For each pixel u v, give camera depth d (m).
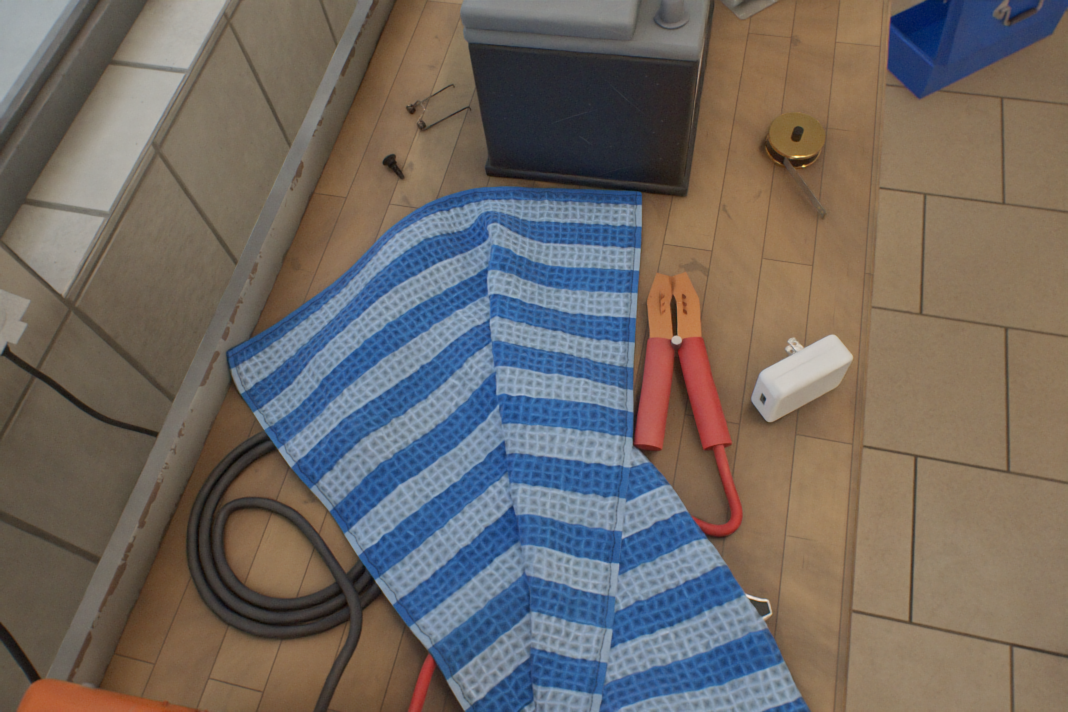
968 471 1.433
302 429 0.668
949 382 1.510
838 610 0.587
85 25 0.940
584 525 0.618
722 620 0.566
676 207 0.757
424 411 0.673
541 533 0.606
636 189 0.763
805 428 0.651
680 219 0.750
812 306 0.699
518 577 0.597
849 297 0.700
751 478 0.636
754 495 0.629
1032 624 1.313
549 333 0.692
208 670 0.602
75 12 0.934
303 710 0.585
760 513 0.623
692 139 0.776
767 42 0.841
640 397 0.658
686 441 0.653
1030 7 1.707
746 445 0.648
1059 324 1.545
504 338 0.679
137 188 0.904
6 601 0.817
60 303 0.820
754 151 0.779
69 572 0.898
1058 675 1.277
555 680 0.560
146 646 0.613
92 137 0.918
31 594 0.848
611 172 0.750
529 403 0.649
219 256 1.077
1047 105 1.780
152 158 0.919
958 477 1.429
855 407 0.655
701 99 0.813
